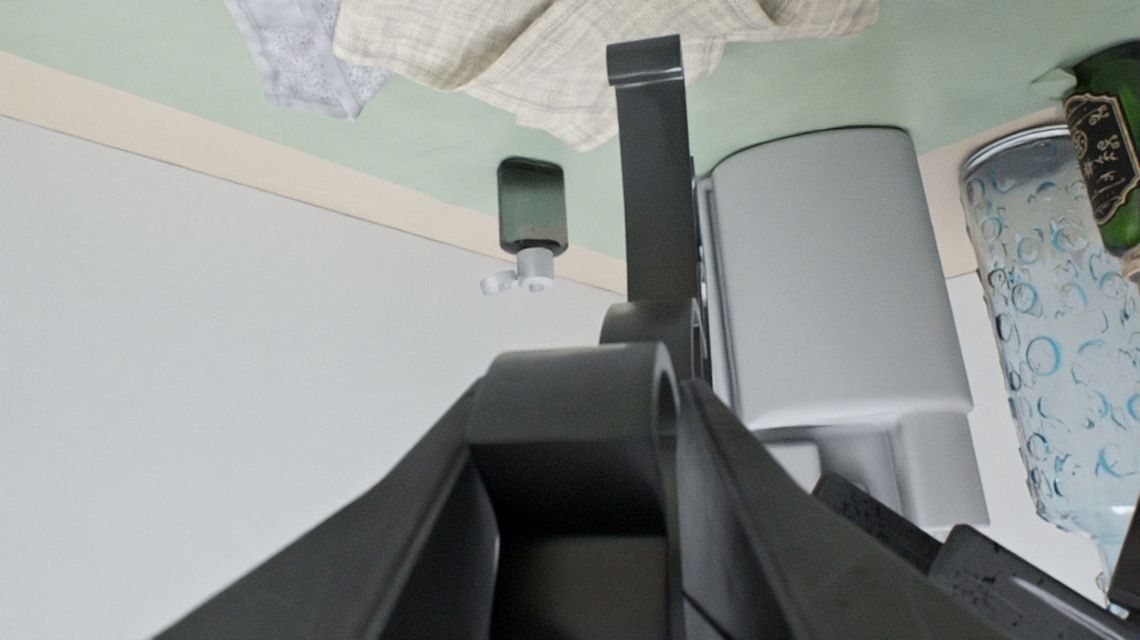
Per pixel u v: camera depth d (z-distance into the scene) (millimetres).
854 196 429
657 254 178
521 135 434
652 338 133
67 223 397
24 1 312
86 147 414
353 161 452
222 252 453
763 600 52
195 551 401
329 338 489
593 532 71
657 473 66
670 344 131
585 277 671
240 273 458
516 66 307
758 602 53
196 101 386
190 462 411
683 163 178
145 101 385
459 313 572
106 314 400
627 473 67
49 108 386
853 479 419
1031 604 137
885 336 403
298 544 54
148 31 333
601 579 69
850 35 338
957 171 512
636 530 70
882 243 419
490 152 451
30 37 333
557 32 298
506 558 72
